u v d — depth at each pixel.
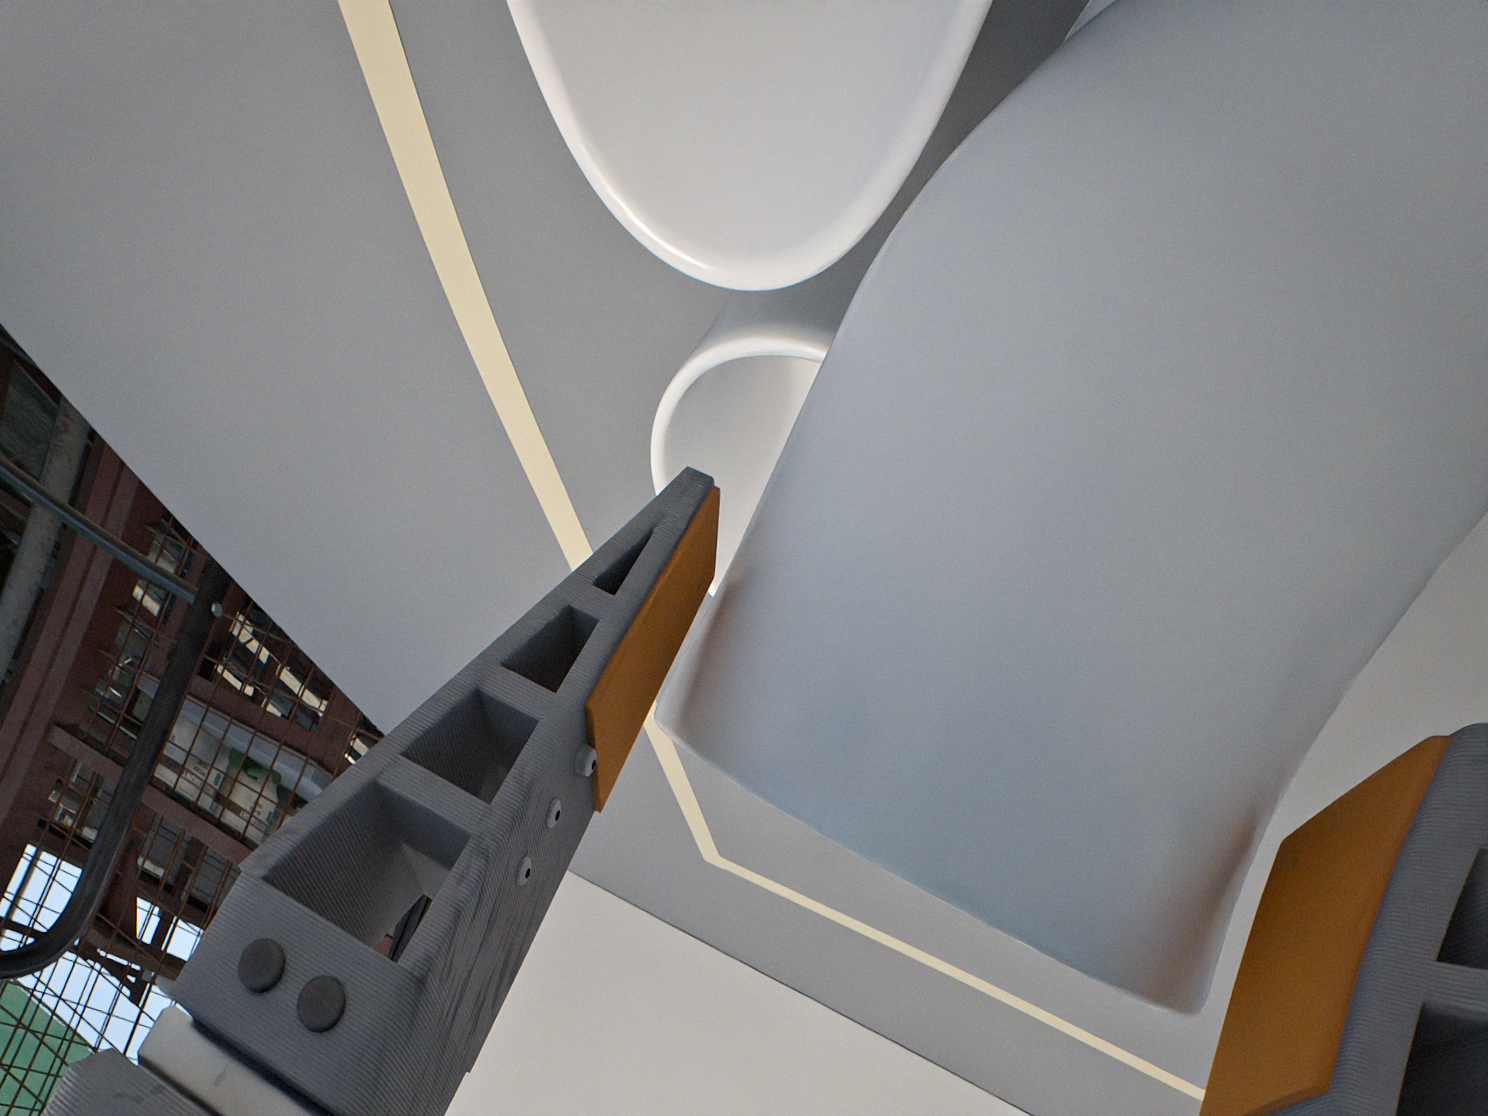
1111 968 0.081
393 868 0.088
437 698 0.082
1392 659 0.212
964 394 0.076
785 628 0.087
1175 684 0.076
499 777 0.094
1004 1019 0.570
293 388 0.365
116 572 1.570
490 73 0.209
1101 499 0.073
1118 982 0.082
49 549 2.599
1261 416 0.071
